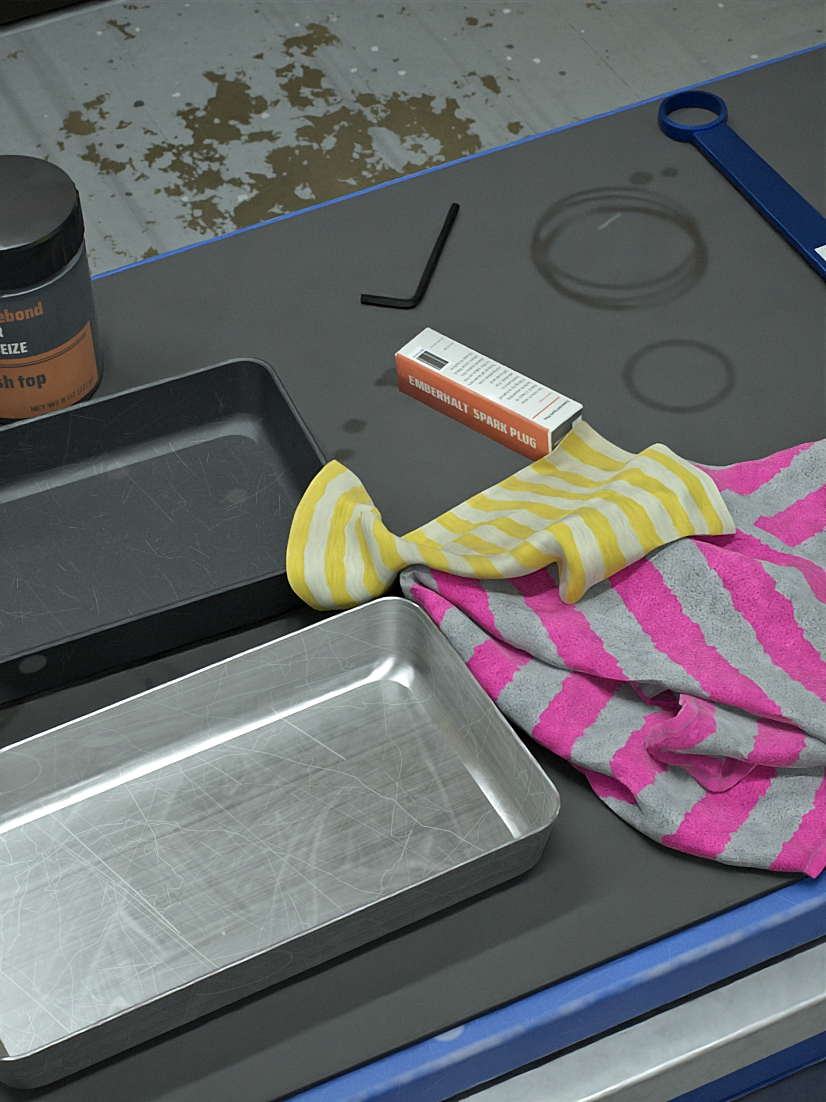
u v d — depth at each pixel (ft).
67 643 3.429
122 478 3.800
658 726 3.257
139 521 3.733
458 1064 3.087
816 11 9.767
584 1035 3.173
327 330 4.039
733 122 4.389
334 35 9.788
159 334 4.050
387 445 3.841
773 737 3.288
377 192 4.290
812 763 3.295
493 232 4.199
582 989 3.141
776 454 3.711
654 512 3.453
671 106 4.406
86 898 3.245
